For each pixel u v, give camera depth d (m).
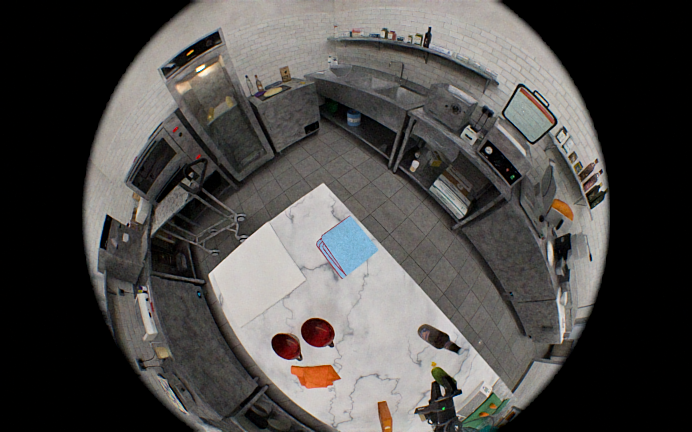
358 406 0.256
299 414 0.565
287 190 1.735
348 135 2.135
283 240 0.565
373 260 0.529
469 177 1.468
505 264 0.885
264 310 0.436
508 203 0.686
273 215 1.603
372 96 1.164
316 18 0.795
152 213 0.721
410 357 0.360
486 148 0.704
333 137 2.121
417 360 0.349
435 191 1.398
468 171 1.434
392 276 0.502
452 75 0.800
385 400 0.265
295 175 1.827
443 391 0.238
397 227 1.517
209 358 0.501
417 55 0.878
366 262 0.527
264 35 0.728
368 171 1.822
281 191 1.733
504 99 0.532
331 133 2.168
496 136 0.579
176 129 0.582
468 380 0.232
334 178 1.786
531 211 0.532
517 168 0.543
